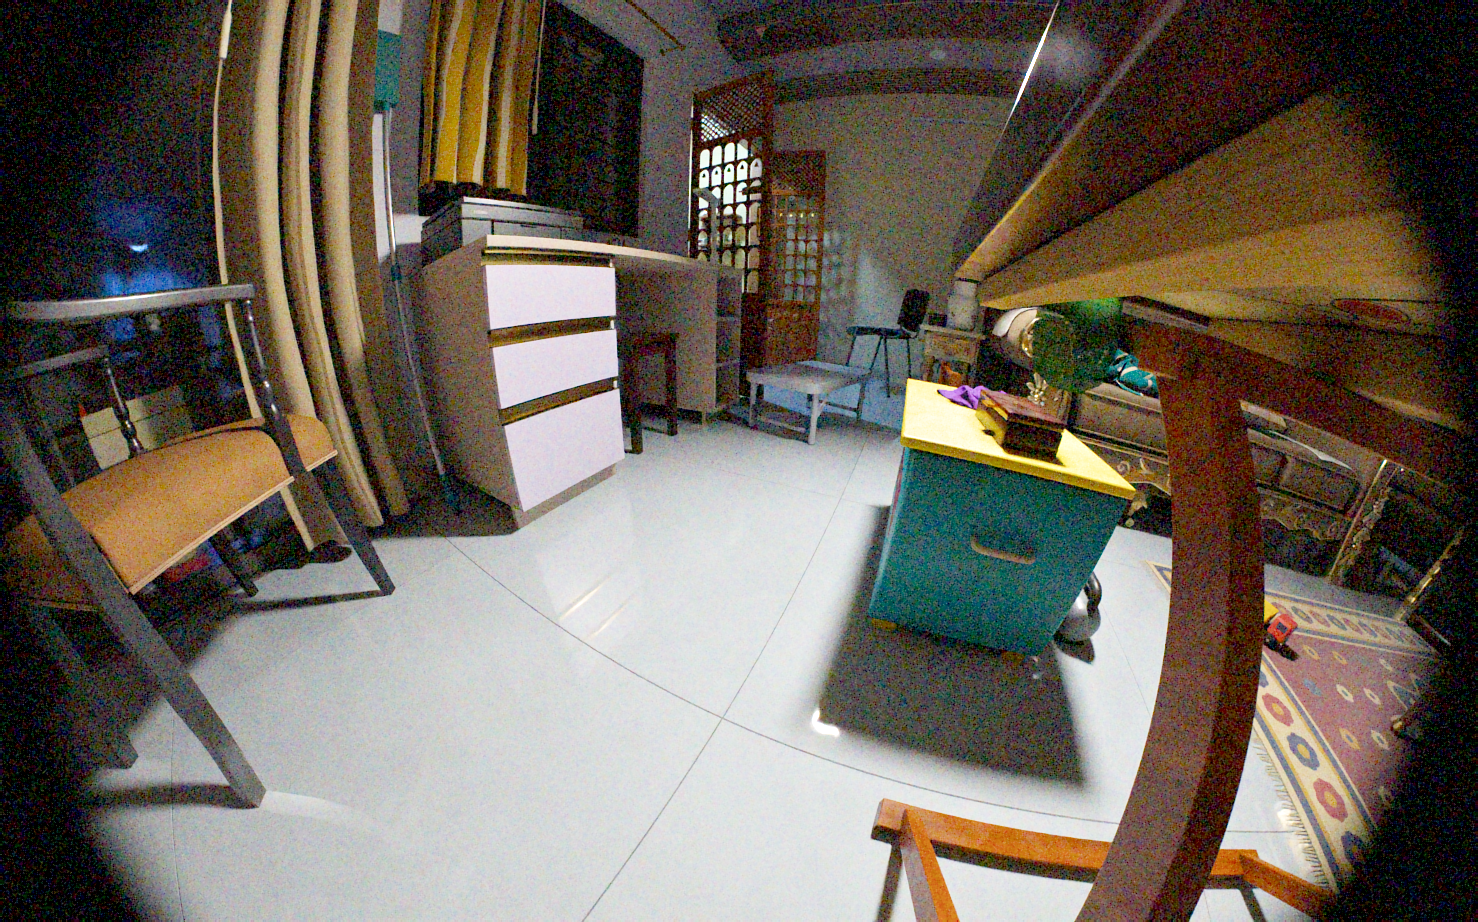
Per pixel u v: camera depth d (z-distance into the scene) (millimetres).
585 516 1009
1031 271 129
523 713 459
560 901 231
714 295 1493
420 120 666
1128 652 486
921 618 586
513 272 689
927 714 473
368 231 613
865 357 3188
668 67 1410
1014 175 75
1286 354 70
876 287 2897
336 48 288
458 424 914
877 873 270
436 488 1089
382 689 425
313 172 441
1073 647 536
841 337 3221
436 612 615
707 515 1040
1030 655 502
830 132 2464
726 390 1925
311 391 611
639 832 324
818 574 814
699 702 517
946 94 1890
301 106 300
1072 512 405
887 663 578
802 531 975
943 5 1015
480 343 719
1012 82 1475
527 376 807
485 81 640
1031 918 174
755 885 270
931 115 2034
